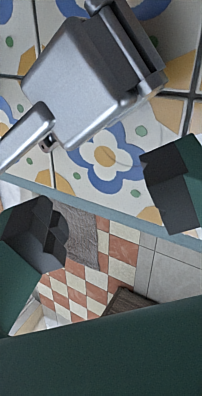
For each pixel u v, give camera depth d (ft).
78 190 0.927
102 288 6.190
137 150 0.714
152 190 0.179
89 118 0.449
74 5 0.603
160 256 4.626
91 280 6.268
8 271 0.216
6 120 0.936
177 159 0.183
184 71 0.553
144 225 0.862
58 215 0.266
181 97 0.589
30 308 8.562
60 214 0.269
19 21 0.704
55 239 0.240
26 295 0.231
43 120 0.486
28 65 0.761
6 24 0.731
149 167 0.193
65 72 0.428
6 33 0.746
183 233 0.793
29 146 0.533
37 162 0.967
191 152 0.181
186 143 0.193
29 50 0.733
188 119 0.614
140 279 5.257
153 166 0.191
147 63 0.418
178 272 4.592
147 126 0.666
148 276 5.078
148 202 0.789
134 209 0.833
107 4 0.393
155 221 0.809
